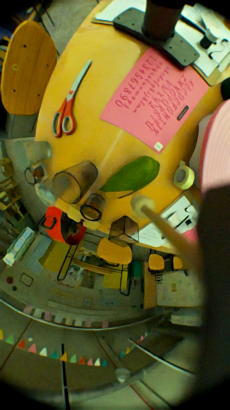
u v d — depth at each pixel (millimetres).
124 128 128
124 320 1730
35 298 1113
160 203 232
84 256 3265
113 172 196
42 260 1464
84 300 2144
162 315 1738
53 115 105
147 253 2459
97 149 164
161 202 229
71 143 156
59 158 182
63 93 70
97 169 196
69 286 2377
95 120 121
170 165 160
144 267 2843
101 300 2445
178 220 255
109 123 125
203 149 75
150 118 105
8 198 1094
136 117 109
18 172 1060
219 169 77
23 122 216
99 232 1836
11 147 681
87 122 124
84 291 2518
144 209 58
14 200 1313
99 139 149
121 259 635
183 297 1092
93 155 174
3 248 1156
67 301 1767
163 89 56
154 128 117
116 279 1995
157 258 883
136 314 2170
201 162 90
